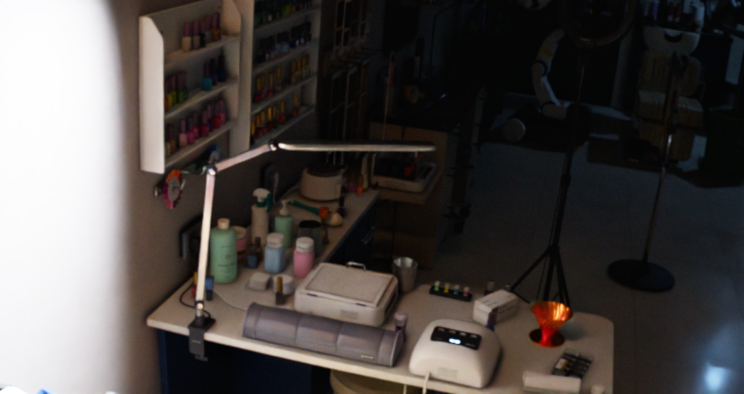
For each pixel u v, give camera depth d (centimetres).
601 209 538.7
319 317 212.8
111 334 203.3
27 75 153.7
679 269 456.7
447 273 431.8
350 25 353.8
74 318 184.9
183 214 234.4
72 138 173.3
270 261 249.0
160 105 197.4
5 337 159.1
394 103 412.7
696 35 689.8
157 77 195.1
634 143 433.5
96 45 176.0
